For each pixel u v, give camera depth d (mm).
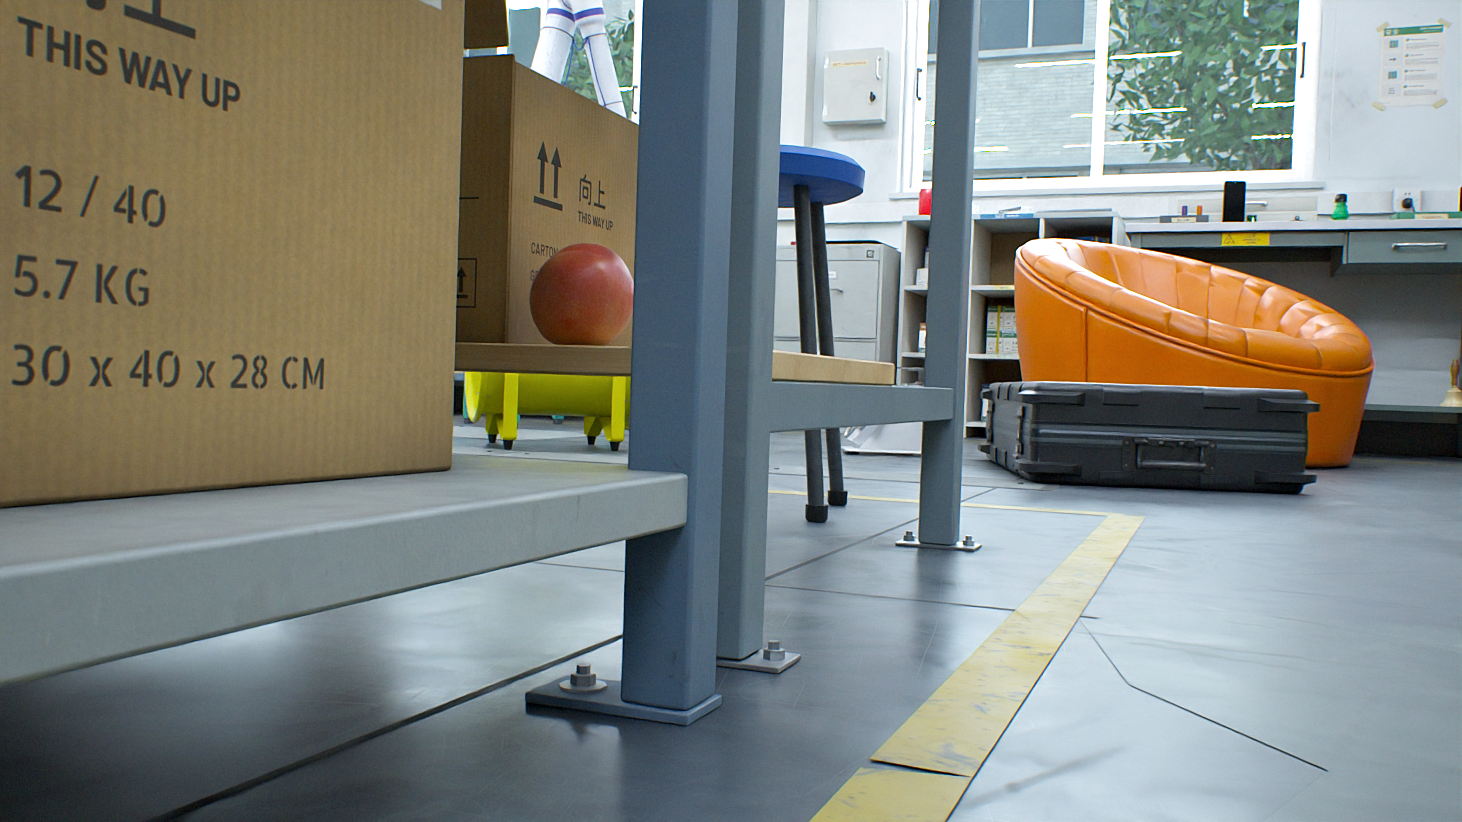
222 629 338
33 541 318
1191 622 969
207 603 333
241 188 464
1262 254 4605
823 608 979
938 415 1292
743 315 759
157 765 541
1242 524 1754
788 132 5233
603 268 877
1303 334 3602
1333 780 575
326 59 503
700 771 558
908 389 1163
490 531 461
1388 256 4000
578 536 526
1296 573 1270
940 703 690
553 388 2951
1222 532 1639
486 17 922
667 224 635
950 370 1364
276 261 482
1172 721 672
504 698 673
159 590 317
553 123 987
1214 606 1051
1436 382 4452
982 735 628
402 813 493
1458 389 4099
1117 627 937
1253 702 718
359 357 530
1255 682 770
